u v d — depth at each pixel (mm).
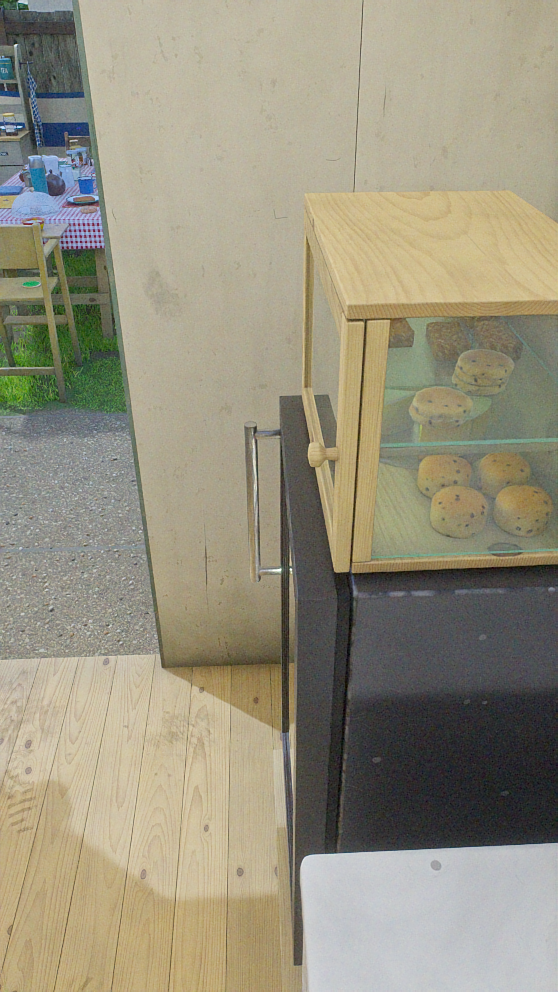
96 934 1639
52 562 2721
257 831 1842
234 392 1780
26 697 2192
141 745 2053
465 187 1545
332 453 779
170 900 1701
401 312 686
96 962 1592
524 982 789
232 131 1463
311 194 1049
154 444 1848
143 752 2034
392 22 1375
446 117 1469
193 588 2117
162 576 2086
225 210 1546
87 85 1406
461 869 891
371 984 787
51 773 1978
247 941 1628
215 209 1544
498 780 1051
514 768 1037
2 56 5464
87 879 1741
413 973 796
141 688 2221
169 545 2026
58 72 5777
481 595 851
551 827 1124
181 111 1439
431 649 896
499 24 1386
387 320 691
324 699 936
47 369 3711
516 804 1085
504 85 1443
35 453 3368
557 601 862
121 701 2180
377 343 702
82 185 4388
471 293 701
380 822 1093
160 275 1614
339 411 758
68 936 1636
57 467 3268
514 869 891
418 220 929
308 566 890
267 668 2288
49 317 3573
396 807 1074
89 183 4392
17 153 5485
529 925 837
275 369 1752
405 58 1409
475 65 1421
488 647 899
